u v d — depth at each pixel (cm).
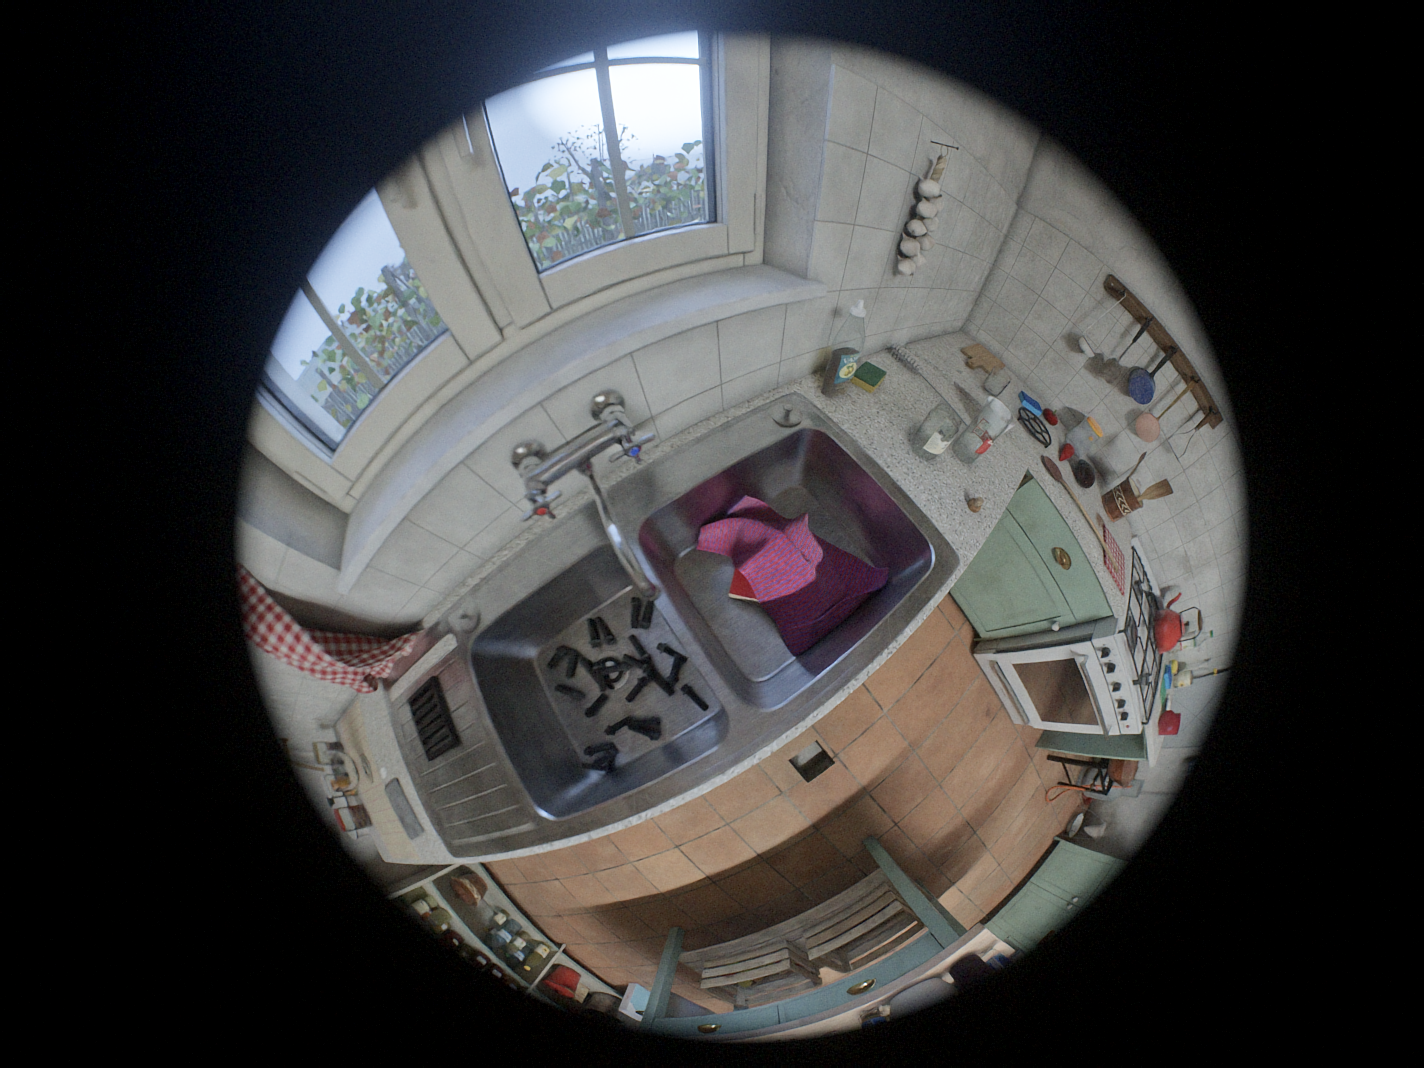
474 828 20.9
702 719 51.5
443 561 35.3
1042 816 59.4
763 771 98.1
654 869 73.1
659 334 32.1
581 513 47.2
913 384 63.2
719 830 85.3
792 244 34.1
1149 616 32.9
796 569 54.7
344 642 17.7
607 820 27.0
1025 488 62.8
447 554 35.3
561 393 32.3
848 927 37.8
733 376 50.3
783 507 70.3
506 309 24.5
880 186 21.8
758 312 40.0
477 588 41.0
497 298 22.1
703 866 75.7
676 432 54.2
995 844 60.9
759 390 58.0
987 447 46.2
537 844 22.5
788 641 57.0
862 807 87.9
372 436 18.2
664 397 45.1
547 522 46.8
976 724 98.9
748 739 33.7
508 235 15.0
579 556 44.0
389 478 22.6
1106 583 41.3
